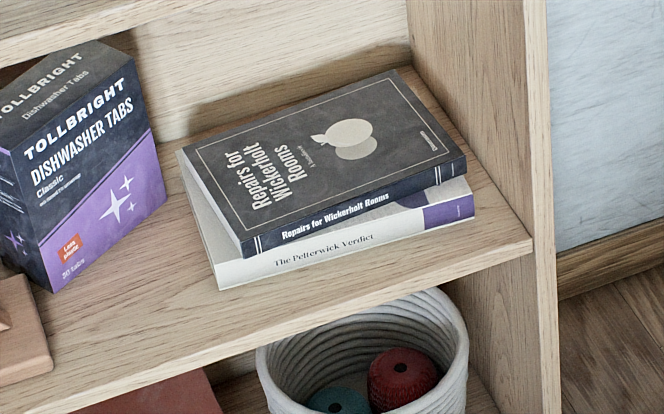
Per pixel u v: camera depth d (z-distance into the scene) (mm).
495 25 1432
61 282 1537
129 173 1554
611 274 2057
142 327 1494
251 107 1692
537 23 1363
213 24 1615
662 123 1948
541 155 1456
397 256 1523
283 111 1610
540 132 1439
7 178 1456
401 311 1823
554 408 1675
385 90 1615
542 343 1608
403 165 1533
